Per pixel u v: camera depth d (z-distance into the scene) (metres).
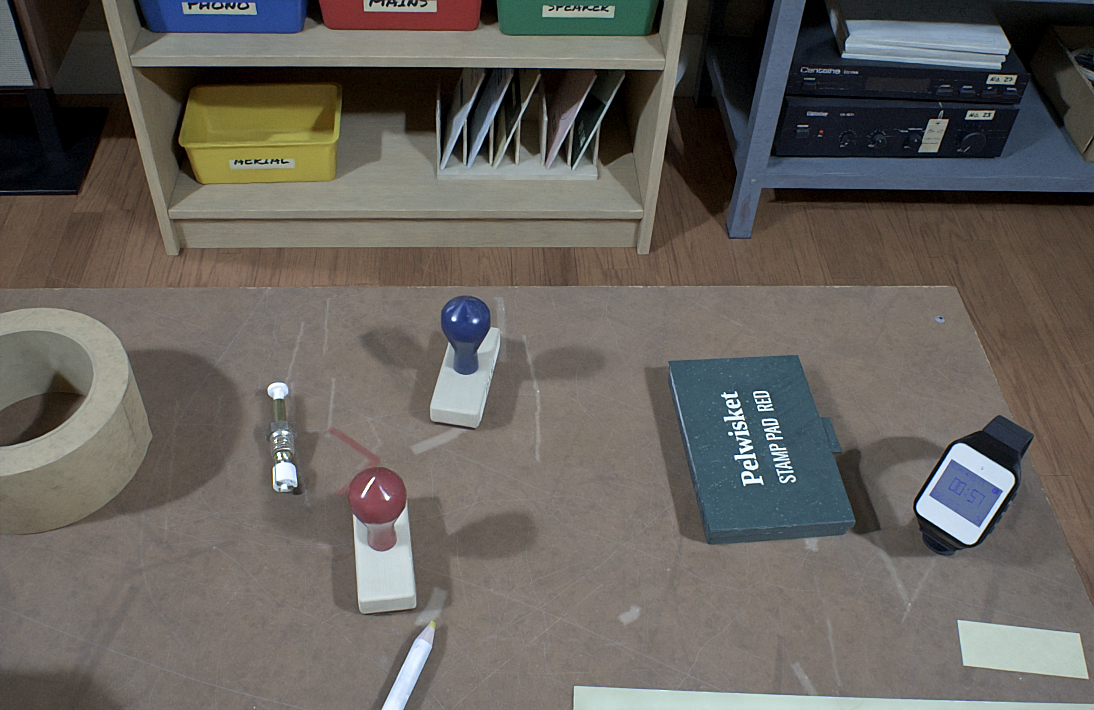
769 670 0.498
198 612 0.503
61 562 0.516
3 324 0.554
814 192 2.132
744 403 0.587
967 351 0.644
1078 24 2.264
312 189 1.903
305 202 1.878
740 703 0.484
